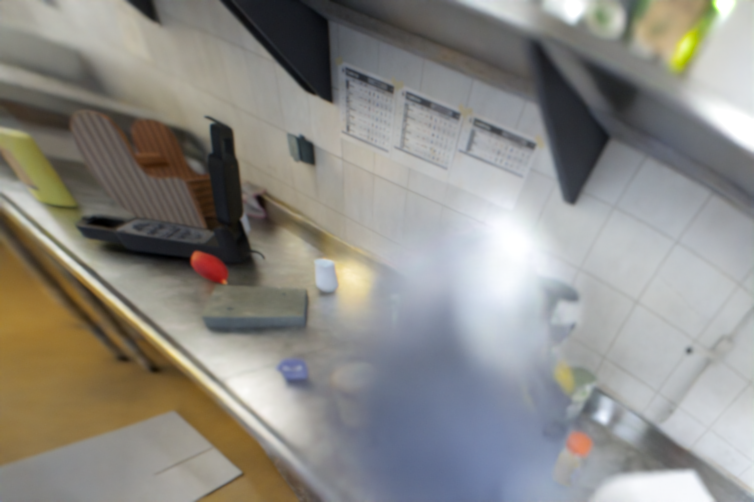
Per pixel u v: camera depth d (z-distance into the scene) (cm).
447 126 33.0
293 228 44.4
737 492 96.5
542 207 50.1
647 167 42.0
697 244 53.9
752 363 71.7
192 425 45.1
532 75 17.5
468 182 43.9
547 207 50.1
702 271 58.3
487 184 44.8
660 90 17.0
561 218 52.2
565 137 29.9
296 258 43.3
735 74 14.8
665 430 91.1
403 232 52.8
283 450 26.5
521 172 43.1
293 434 29.1
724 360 72.8
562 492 6.3
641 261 58.8
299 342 35.7
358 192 42.0
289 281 38.8
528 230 12.0
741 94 16.6
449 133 34.3
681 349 73.2
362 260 55.4
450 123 32.6
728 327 66.7
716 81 15.7
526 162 41.3
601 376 82.7
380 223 49.9
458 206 48.8
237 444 57.5
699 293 62.2
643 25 12.7
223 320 22.9
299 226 44.3
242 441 59.4
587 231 54.5
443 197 46.5
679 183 44.0
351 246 51.9
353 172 37.6
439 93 27.4
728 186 40.1
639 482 48.7
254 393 25.5
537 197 48.2
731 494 97.6
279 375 30.2
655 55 15.0
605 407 85.2
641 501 46.1
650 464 91.1
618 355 77.4
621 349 76.1
